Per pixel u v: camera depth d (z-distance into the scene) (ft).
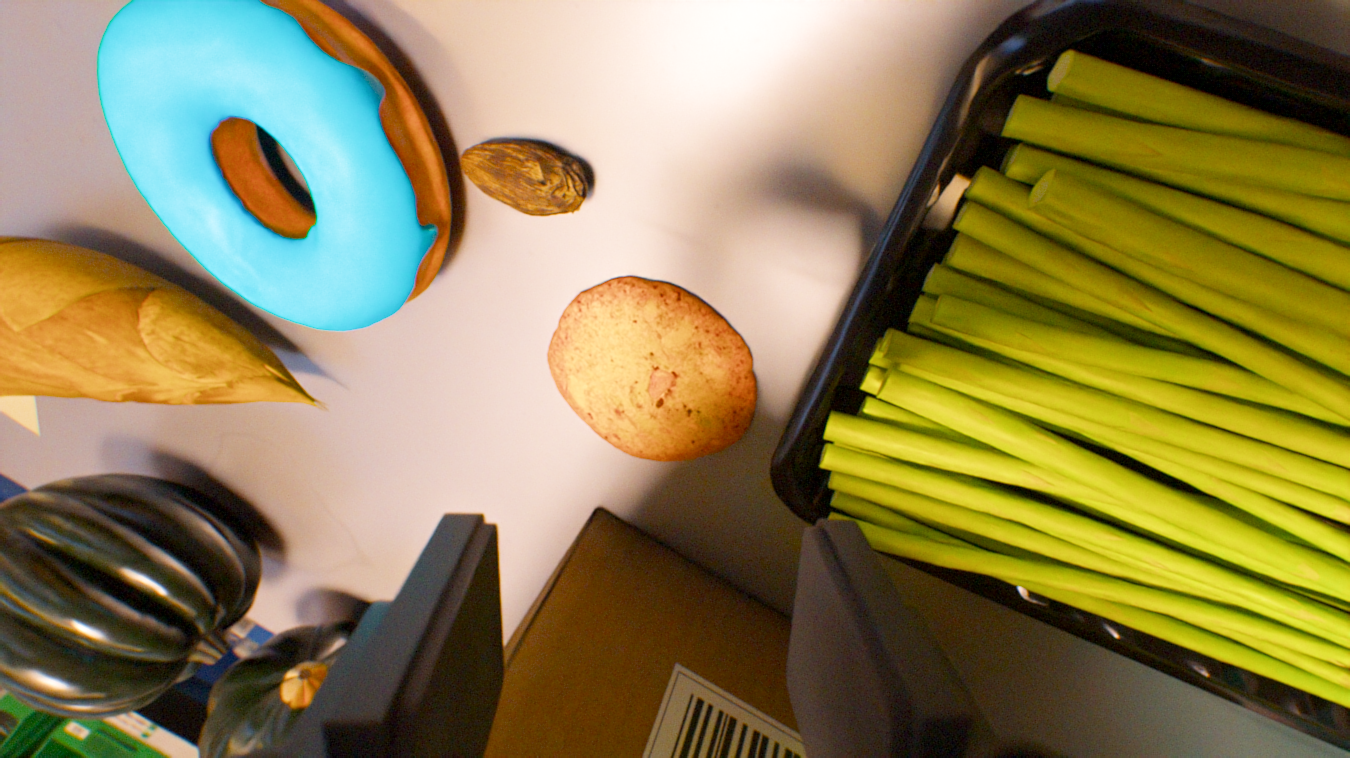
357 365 0.837
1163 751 0.797
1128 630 0.642
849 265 0.552
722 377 0.635
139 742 4.262
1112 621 0.650
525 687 0.668
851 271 0.555
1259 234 0.393
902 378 0.534
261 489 1.120
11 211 0.870
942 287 0.490
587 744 0.659
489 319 0.718
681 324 0.614
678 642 0.774
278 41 0.482
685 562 0.852
